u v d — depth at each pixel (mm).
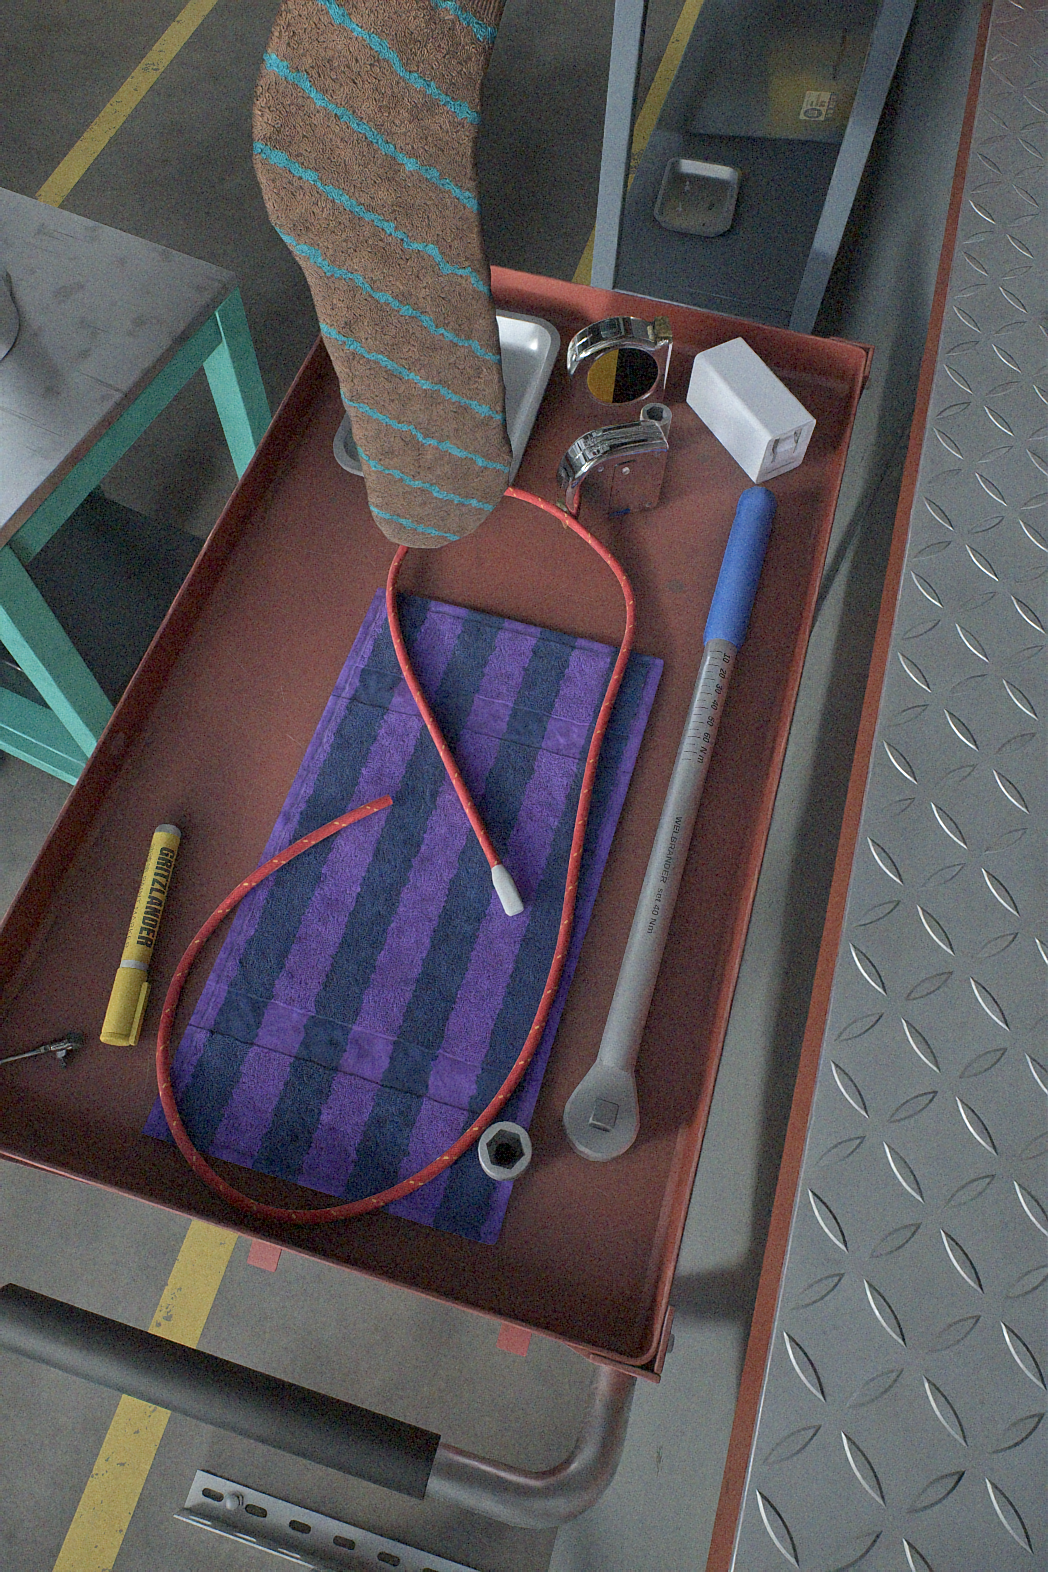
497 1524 1163
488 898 625
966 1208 478
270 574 731
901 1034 512
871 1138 491
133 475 1813
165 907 623
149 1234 1287
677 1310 786
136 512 1374
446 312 471
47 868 608
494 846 640
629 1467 803
